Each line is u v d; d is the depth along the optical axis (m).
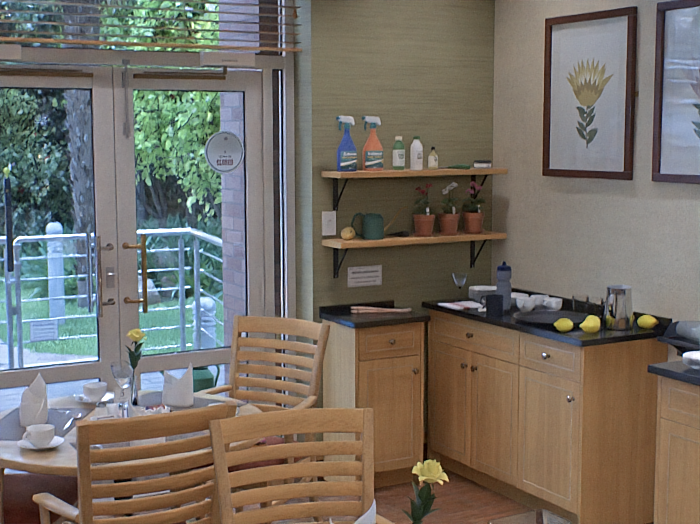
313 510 3.192
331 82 5.480
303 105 5.514
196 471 3.312
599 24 5.205
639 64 5.009
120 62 5.147
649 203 5.007
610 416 4.829
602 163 5.244
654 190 4.975
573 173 5.401
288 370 4.744
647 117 4.986
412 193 5.777
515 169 5.839
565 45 5.421
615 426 4.850
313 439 4.644
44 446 3.657
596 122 5.263
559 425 4.887
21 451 3.635
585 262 5.405
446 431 5.673
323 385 5.596
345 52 5.501
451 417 5.626
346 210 5.596
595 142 5.277
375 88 5.605
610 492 4.876
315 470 3.202
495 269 6.045
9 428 3.913
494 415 5.304
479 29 5.877
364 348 5.312
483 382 5.366
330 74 5.473
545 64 5.534
